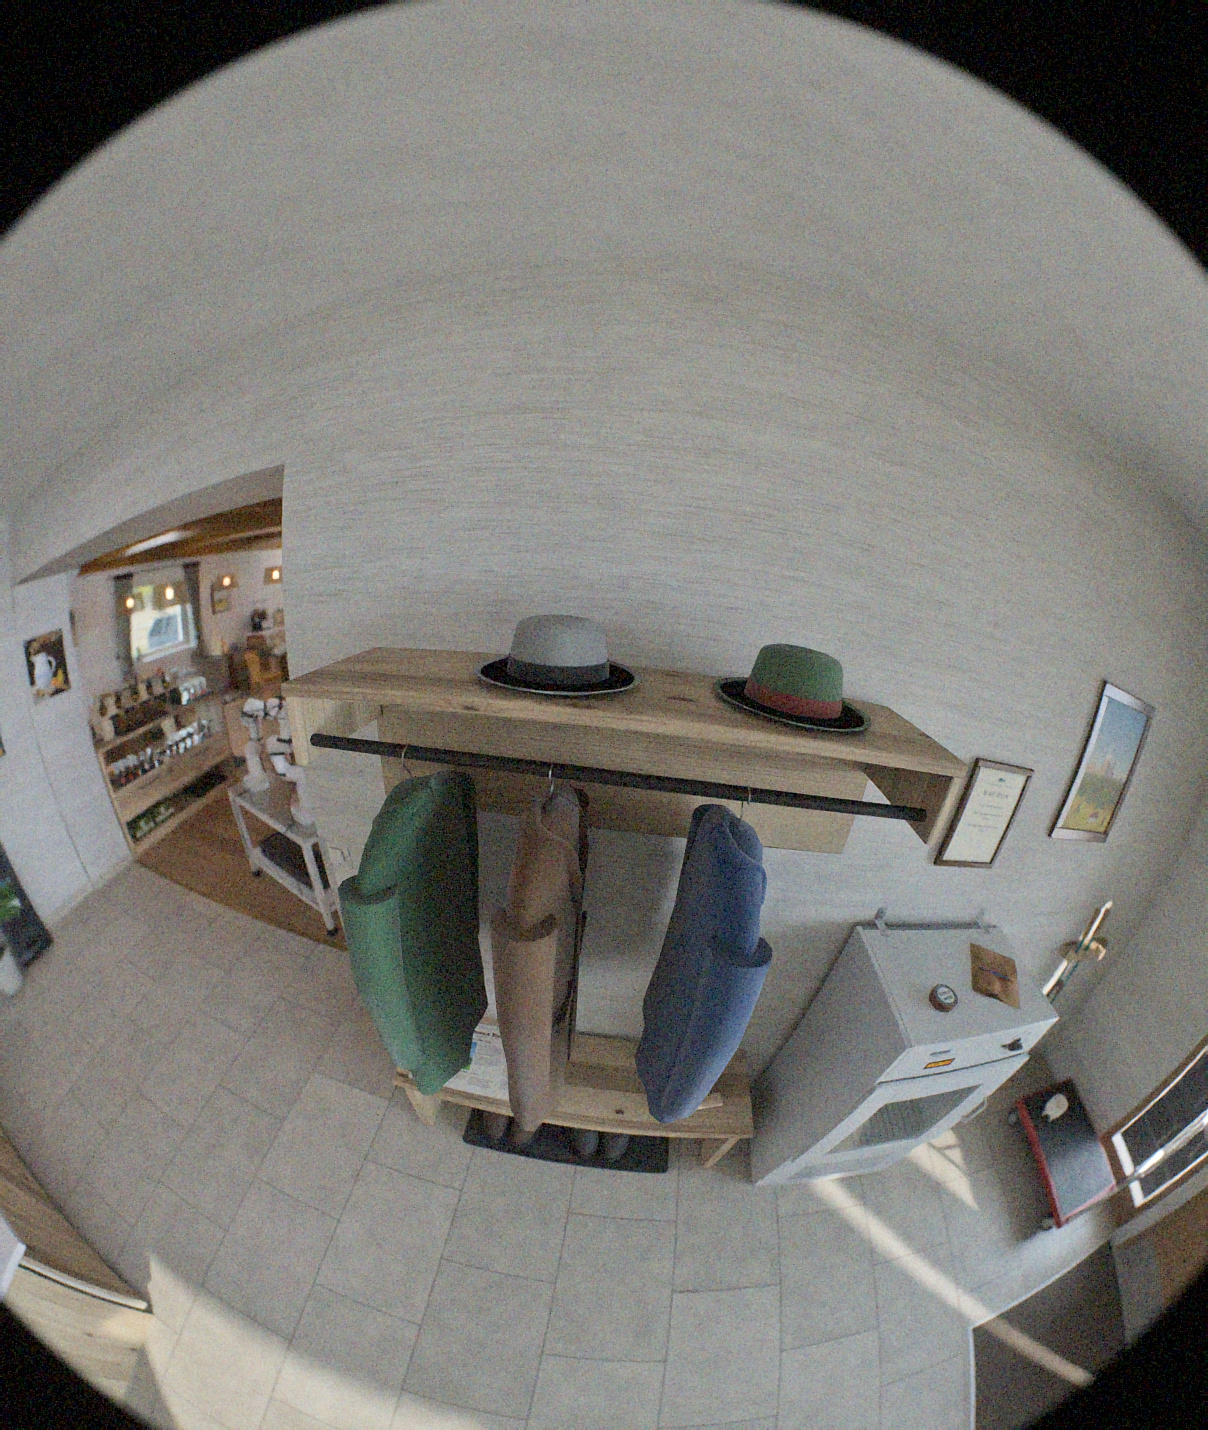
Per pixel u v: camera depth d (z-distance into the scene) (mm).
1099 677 739
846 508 745
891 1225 915
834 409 657
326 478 831
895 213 217
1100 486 522
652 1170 1291
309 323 638
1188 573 477
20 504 812
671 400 706
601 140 210
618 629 921
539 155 245
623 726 650
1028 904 1067
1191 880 753
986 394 537
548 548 867
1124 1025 930
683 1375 505
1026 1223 618
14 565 976
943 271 302
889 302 480
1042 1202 666
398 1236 943
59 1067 844
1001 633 776
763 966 576
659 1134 1135
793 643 882
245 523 3405
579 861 814
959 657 823
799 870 1107
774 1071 1402
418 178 263
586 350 674
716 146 195
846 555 787
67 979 1296
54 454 645
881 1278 706
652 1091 850
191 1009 1553
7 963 957
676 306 604
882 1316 543
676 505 800
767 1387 395
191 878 2400
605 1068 1351
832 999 1153
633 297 604
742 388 673
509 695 682
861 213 253
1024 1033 717
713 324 614
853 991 1048
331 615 975
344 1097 1431
